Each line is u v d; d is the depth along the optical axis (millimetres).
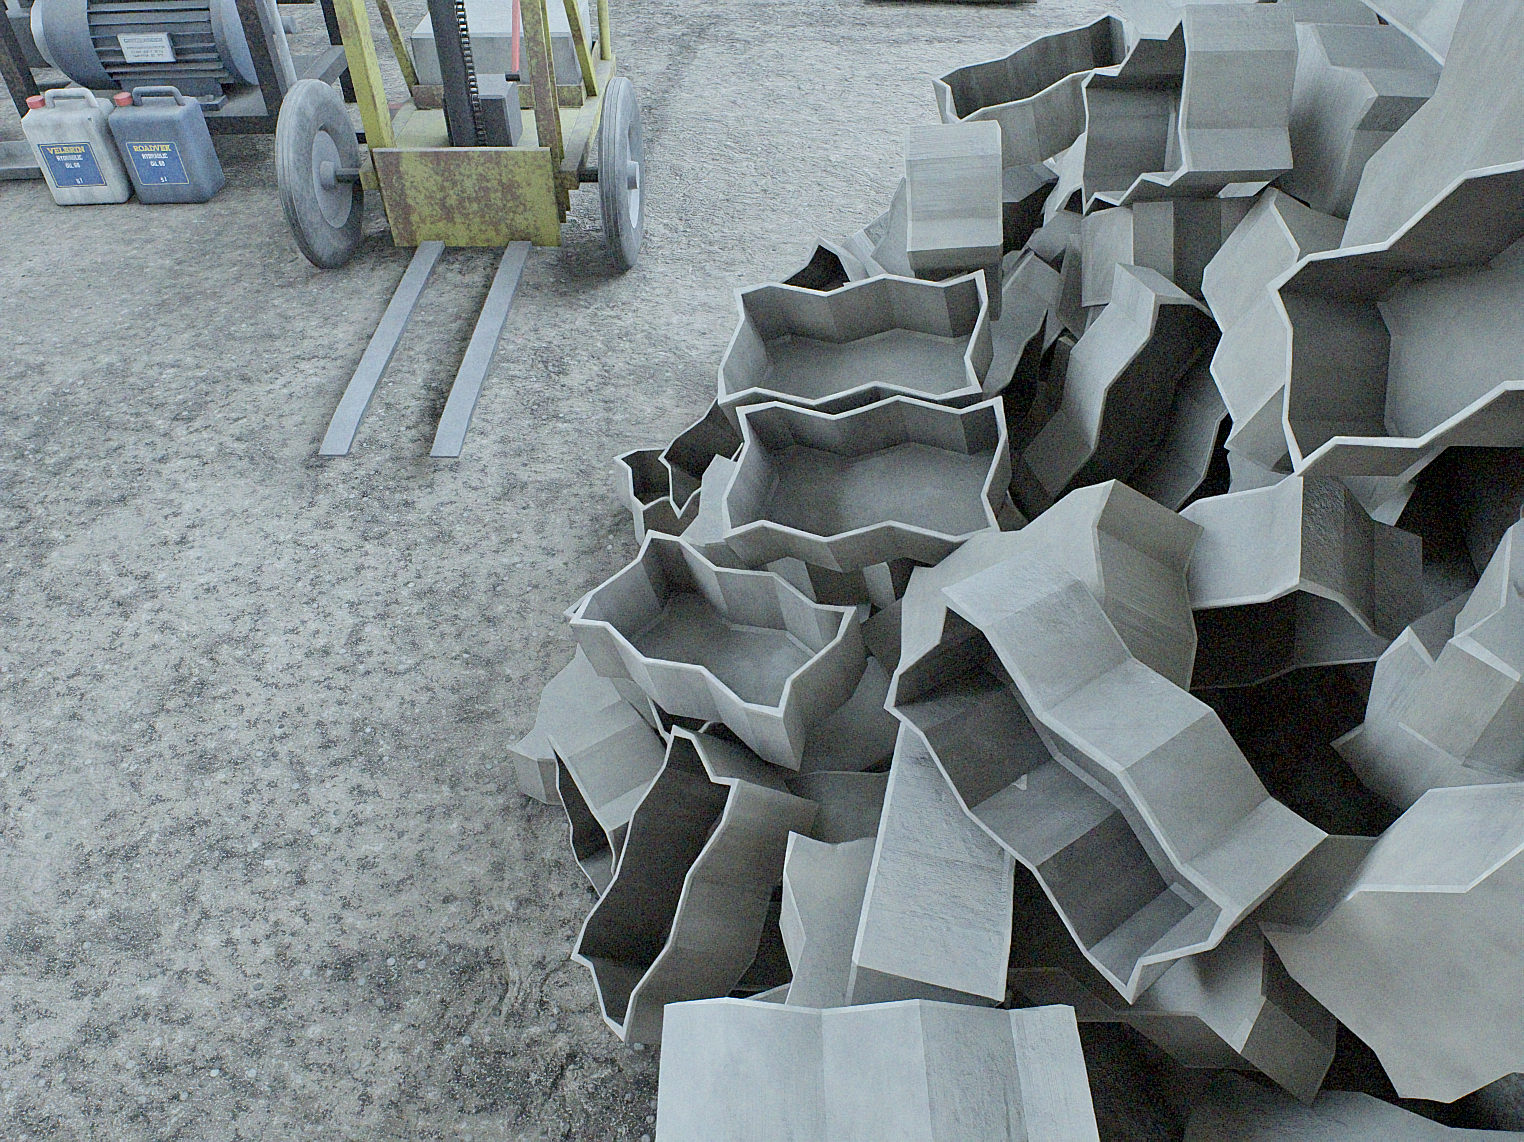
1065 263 1382
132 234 2555
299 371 2130
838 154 2846
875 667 1255
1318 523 781
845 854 926
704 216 2592
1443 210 638
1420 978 606
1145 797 641
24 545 1770
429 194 2292
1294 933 671
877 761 1172
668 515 1724
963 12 3697
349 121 2391
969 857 779
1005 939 714
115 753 1469
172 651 1603
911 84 3207
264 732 1496
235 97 2735
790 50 3415
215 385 2097
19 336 2234
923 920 725
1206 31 907
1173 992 748
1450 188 622
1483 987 573
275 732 1496
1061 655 714
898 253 1579
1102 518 830
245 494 1862
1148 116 1160
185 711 1522
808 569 1249
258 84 2798
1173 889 766
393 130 2432
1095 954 720
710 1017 679
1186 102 925
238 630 1634
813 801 1014
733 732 1151
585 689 1422
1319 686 921
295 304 2313
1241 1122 731
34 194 2725
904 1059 662
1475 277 711
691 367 2133
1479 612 660
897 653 1120
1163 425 1167
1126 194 1066
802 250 2471
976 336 1052
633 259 2338
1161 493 1137
